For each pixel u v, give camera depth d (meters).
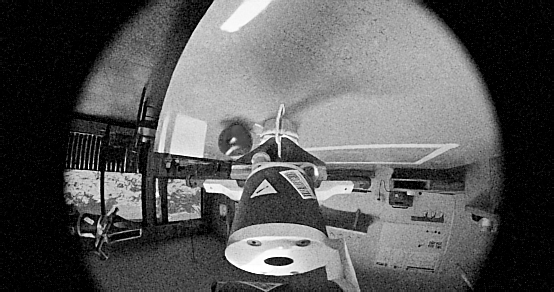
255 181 0.080
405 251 0.883
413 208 0.901
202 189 3.048
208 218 3.094
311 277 1.447
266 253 0.056
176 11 0.332
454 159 0.257
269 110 0.172
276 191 0.067
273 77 0.106
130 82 0.751
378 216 1.094
